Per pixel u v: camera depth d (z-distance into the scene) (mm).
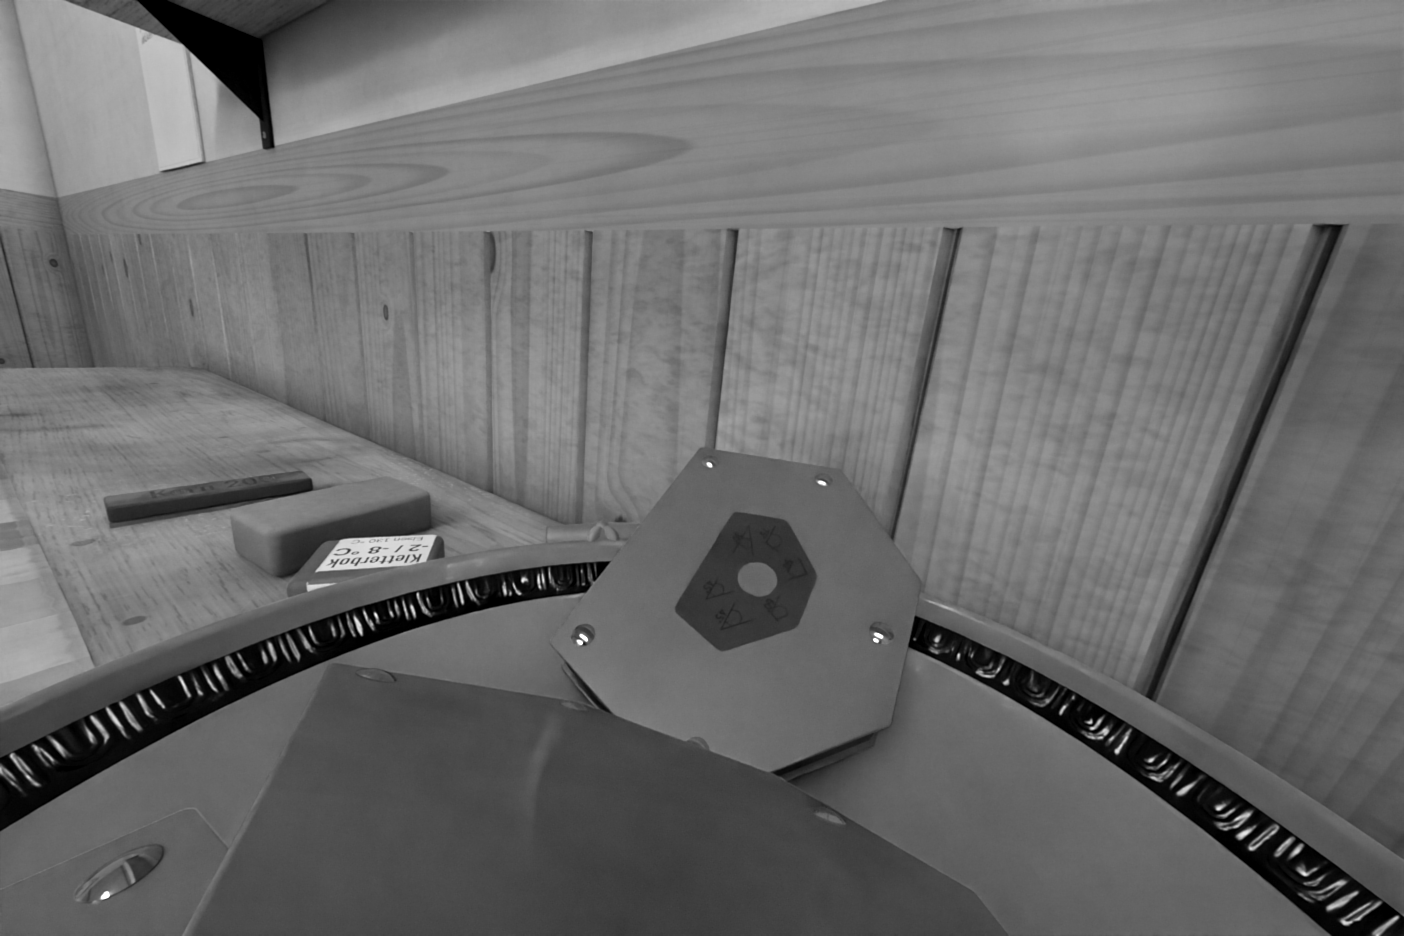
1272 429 167
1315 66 149
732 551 192
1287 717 177
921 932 64
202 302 766
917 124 208
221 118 608
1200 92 163
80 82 948
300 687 144
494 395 400
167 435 472
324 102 468
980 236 203
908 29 204
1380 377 153
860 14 213
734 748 142
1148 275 177
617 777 89
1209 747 138
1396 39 141
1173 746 144
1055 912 125
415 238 423
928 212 211
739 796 101
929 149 207
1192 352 174
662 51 267
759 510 207
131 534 294
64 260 1302
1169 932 116
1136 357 183
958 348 214
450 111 371
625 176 294
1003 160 194
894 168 216
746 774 123
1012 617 220
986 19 190
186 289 800
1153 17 166
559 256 334
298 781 53
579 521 372
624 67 282
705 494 213
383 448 503
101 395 585
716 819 83
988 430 213
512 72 330
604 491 348
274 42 502
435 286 419
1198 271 170
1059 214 188
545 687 175
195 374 758
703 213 270
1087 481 197
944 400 220
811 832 92
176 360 904
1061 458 200
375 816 51
